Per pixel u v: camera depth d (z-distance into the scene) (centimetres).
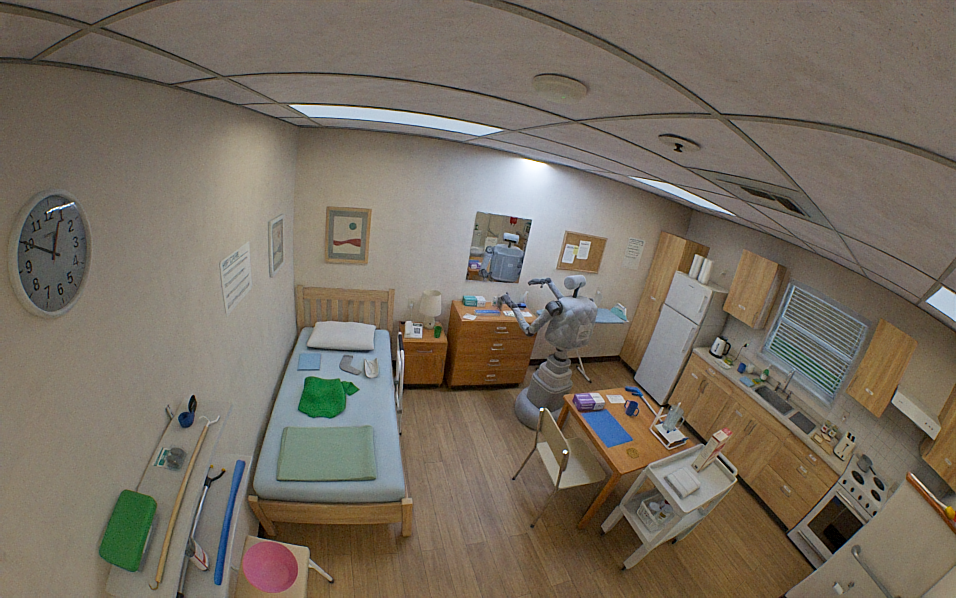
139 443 57.1
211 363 117.4
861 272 155.3
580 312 261.2
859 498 109.9
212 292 118.7
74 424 30.5
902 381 117.0
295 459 156.1
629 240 371.3
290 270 263.9
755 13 16.3
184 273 92.4
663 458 182.6
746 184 101.4
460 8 35.8
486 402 327.5
